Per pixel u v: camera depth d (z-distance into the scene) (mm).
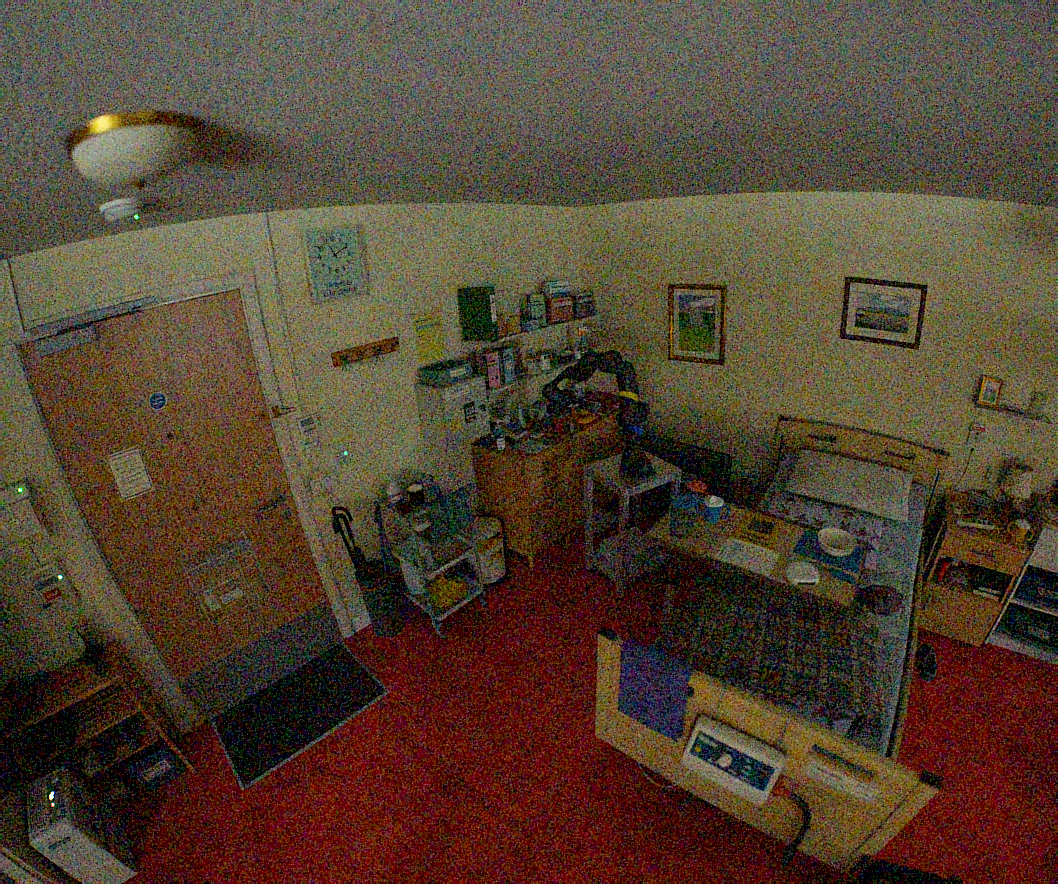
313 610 2414
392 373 2482
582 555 3224
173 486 1751
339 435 2328
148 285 1499
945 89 570
